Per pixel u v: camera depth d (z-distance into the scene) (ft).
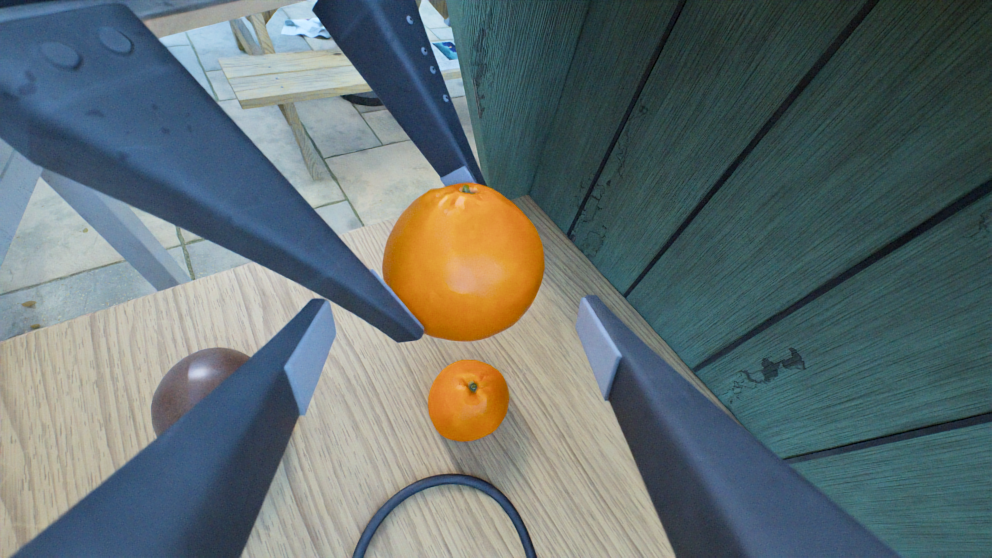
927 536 0.795
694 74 0.830
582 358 1.098
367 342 1.005
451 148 0.467
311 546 0.736
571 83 1.119
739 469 0.183
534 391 1.010
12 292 3.710
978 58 0.521
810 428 0.916
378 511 0.774
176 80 0.238
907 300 0.679
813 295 0.796
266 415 0.214
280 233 0.278
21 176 1.168
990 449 0.662
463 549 0.777
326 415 0.880
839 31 0.622
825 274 0.768
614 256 1.243
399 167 5.855
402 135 6.357
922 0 0.541
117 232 1.660
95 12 0.213
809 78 0.671
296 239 0.287
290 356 0.248
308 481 0.797
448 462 0.869
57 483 0.722
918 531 0.806
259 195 0.269
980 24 0.510
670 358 1.155
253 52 4.644
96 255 4.087
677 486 0.199
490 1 0.805
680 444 0.199
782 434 0.984
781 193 0.778
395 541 0.764
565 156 1.255
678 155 0.930
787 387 0.924
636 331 1.192
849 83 0.635
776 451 1.017
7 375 0.810
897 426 0.765
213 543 0.167
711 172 0.880
